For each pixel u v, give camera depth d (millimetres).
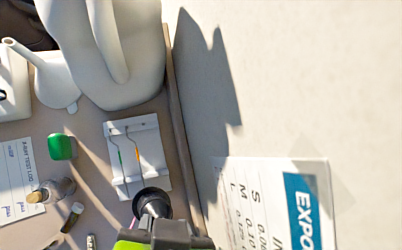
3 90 253
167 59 329
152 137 343
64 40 170
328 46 51
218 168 180
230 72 124
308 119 67
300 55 64
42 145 284
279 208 91
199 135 237
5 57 257
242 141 126
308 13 55
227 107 140
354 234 50
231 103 132
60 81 273
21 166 268
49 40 991
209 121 188
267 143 97
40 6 150
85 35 169
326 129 59
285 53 72
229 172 153
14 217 256
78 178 298
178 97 326
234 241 170
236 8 99
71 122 307
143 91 286
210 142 197
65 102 298
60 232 272
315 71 59
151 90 303
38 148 281
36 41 907
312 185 66
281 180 87
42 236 264
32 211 264
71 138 287
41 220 267
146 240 147
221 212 196
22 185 265
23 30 827
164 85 372
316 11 51
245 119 117
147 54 234
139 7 172
